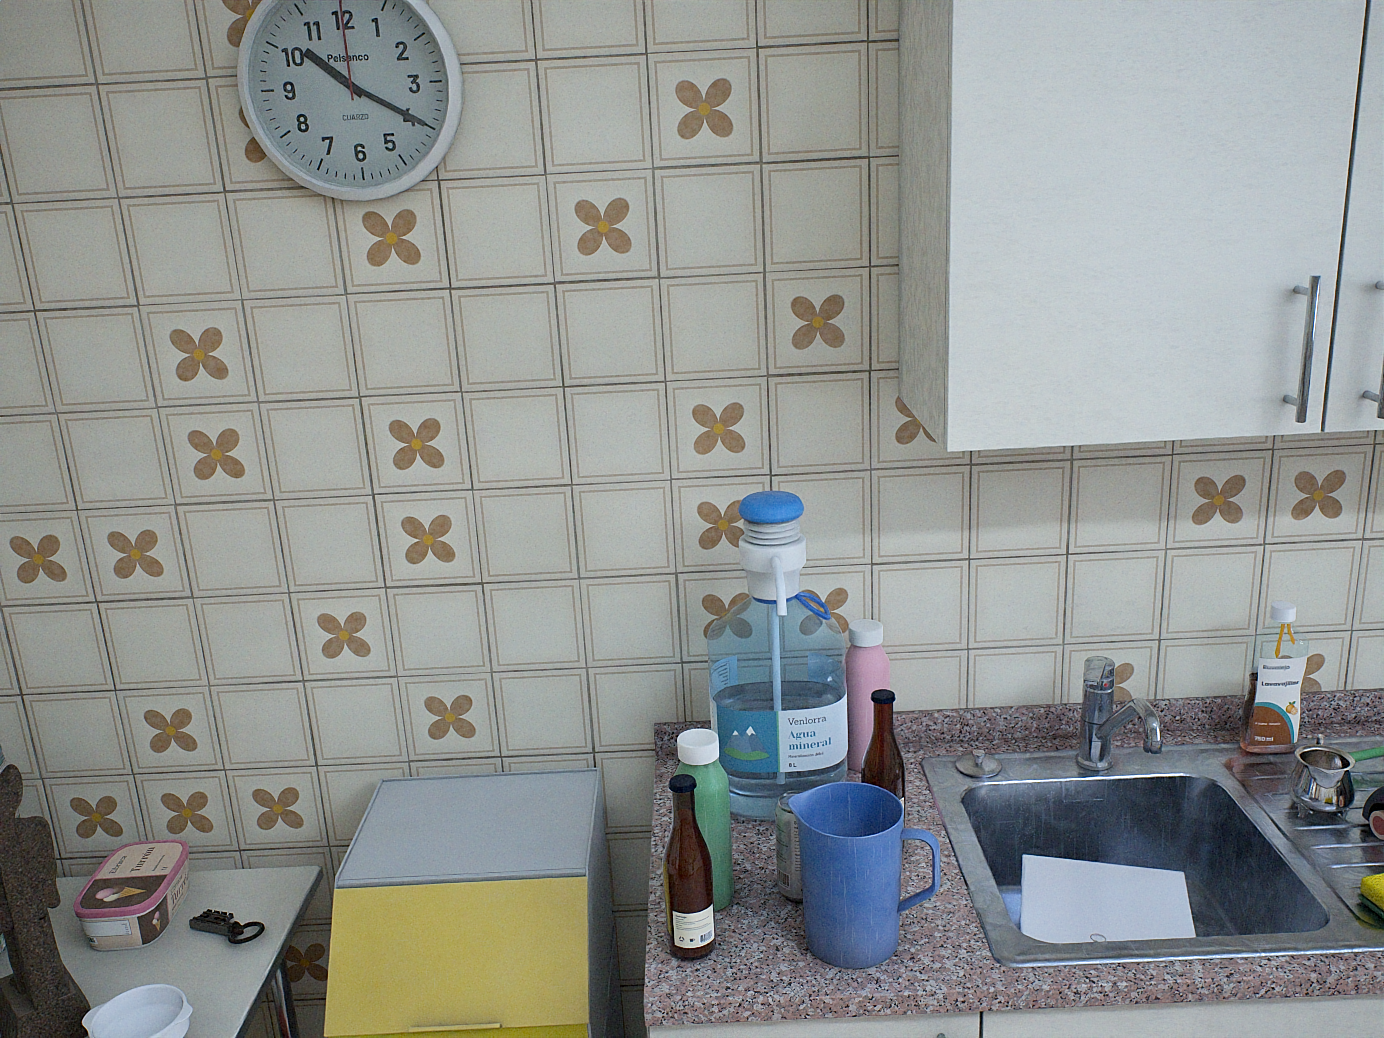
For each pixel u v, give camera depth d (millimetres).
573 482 1812
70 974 1672
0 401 1773
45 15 1617
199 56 1632
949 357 1414
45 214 1694
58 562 1848
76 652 1893
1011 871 1822
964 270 1384
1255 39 1310
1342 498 1822
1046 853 1815
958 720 1909
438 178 1680
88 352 1752
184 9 1615
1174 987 1365
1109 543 1843
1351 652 1897
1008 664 1902
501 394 1772
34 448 1795
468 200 1689
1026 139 1341
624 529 1834
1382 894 1447
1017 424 1438
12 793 1477
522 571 1854
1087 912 1586
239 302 1731
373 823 1798
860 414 1782
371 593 1864
